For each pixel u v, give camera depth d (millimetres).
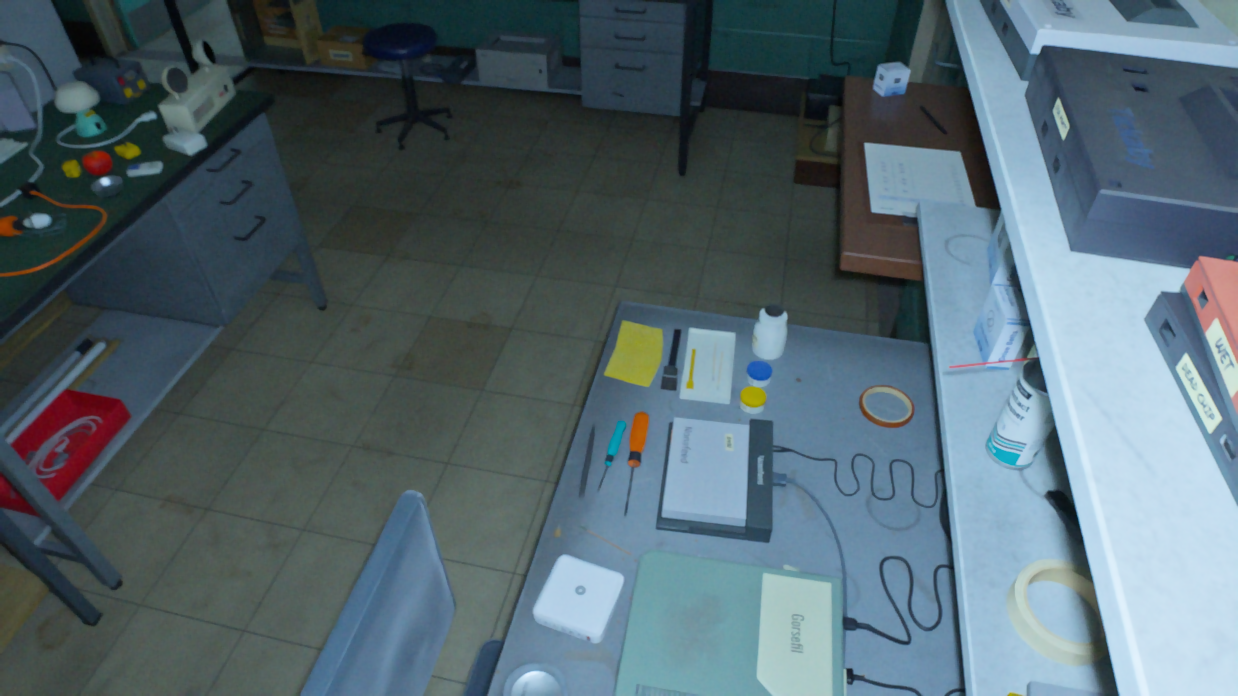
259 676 1776
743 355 1404
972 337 995
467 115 3801
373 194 3280
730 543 1119
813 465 1222
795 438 1262
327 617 1886
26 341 2356
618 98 3185
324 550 2023
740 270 2889
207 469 2216
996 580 742
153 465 2226
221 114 2108
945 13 2672
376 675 977
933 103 1783
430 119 3616
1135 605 335
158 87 2242
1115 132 544
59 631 1850
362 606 942
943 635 1014
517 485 2177
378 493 2157
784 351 1411
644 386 1348
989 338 944
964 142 1649
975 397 918
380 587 974
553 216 3152
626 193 3276
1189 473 388
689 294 2787
